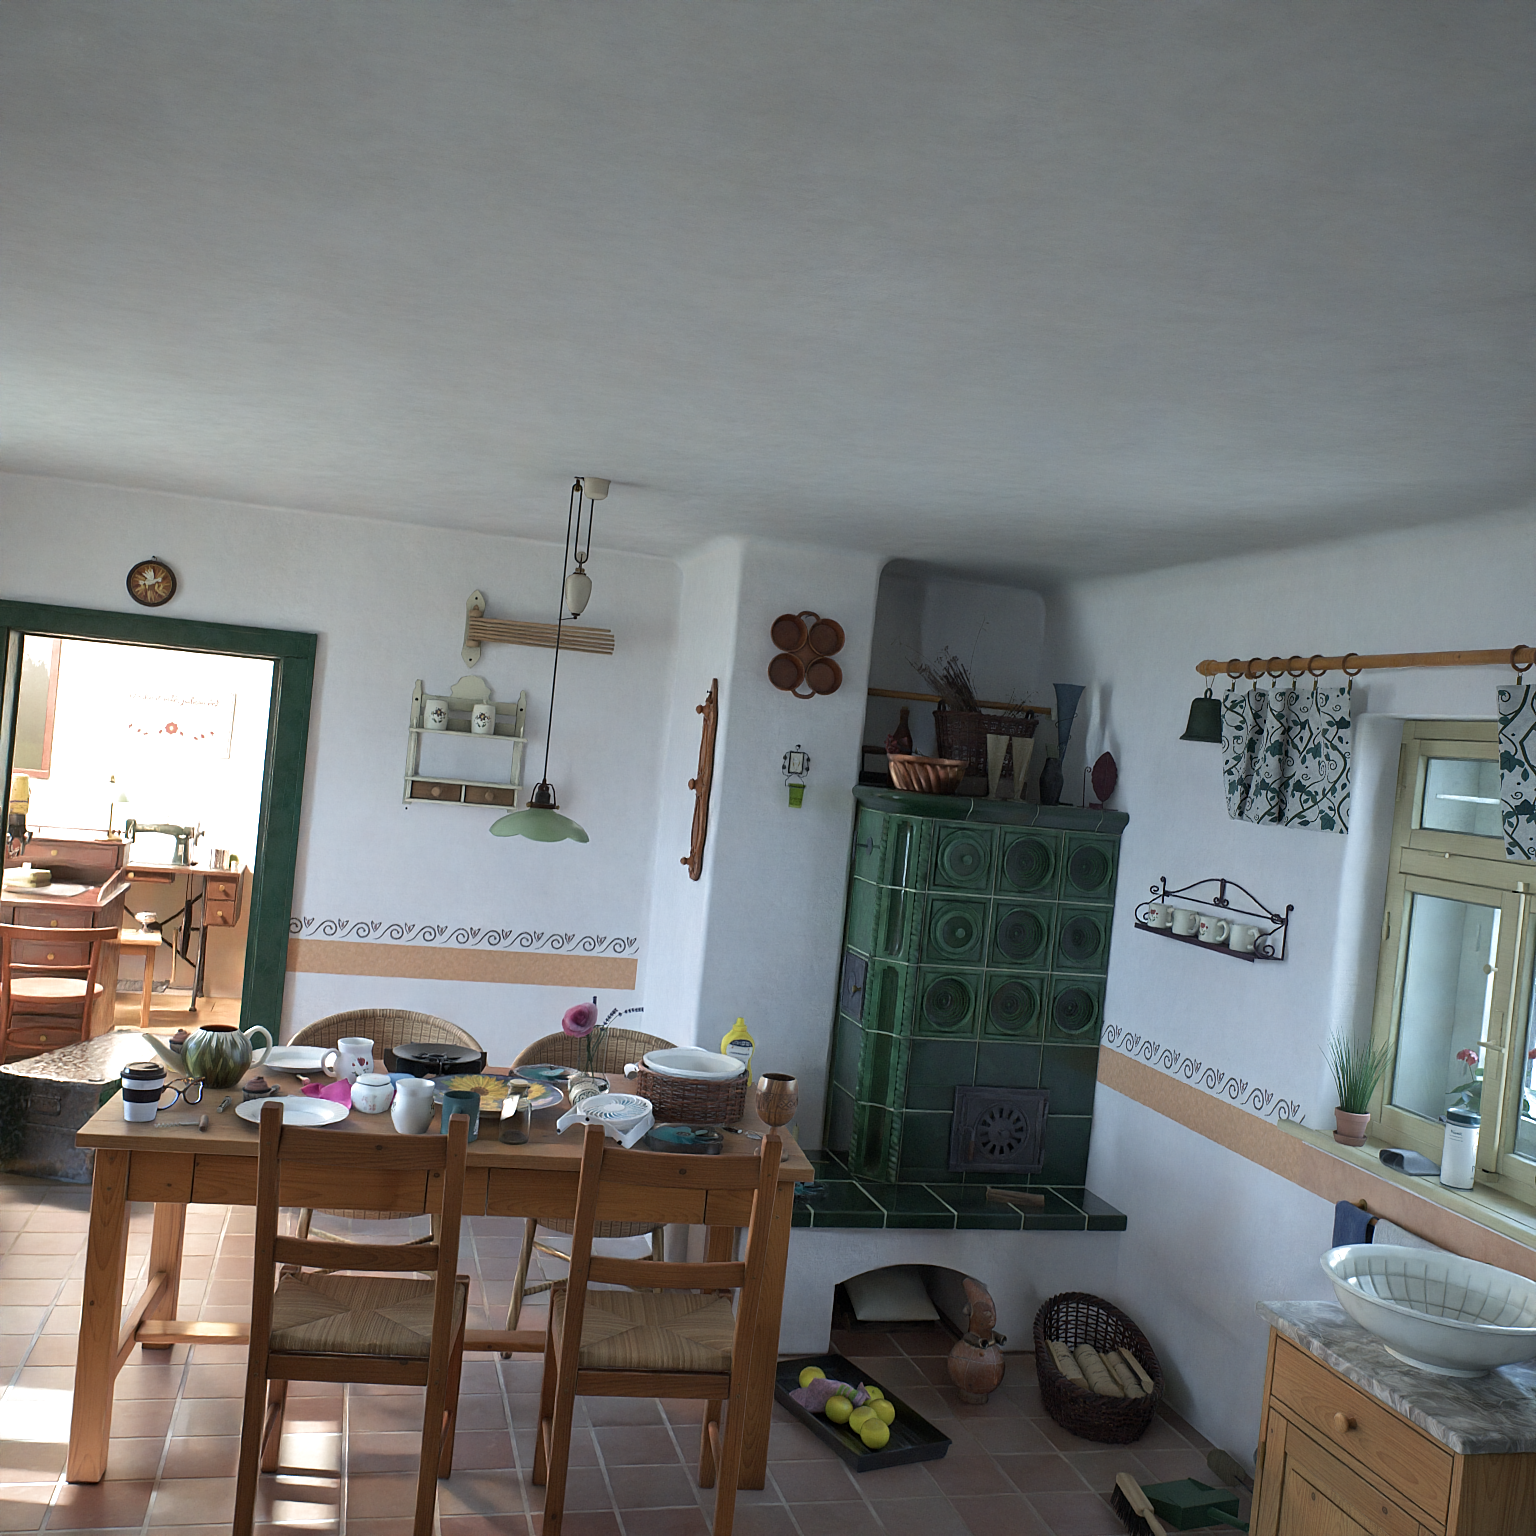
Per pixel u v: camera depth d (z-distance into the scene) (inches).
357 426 139.59
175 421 146.63
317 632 207.56
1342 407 97.73
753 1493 138.10
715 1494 137.22
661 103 60.93
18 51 62.13
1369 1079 142.62
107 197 79.96
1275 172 61.69
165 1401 144.49
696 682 205.78
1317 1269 144.33
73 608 198.43
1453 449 106.13
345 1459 136.99
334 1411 145.88
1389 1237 130.77
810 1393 154.96
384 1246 117.78
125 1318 162.42
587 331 97.55
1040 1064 187.04
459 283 89.50
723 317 91.14
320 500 194.93
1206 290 77.28
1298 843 153.42
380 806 210.67
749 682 189.57
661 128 63.46
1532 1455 95.67
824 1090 194.36
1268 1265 151.77
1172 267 74.33
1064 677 208.27
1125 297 79.71
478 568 212.82
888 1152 182.78
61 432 160.40
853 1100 186.24
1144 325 84.30
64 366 125.47
